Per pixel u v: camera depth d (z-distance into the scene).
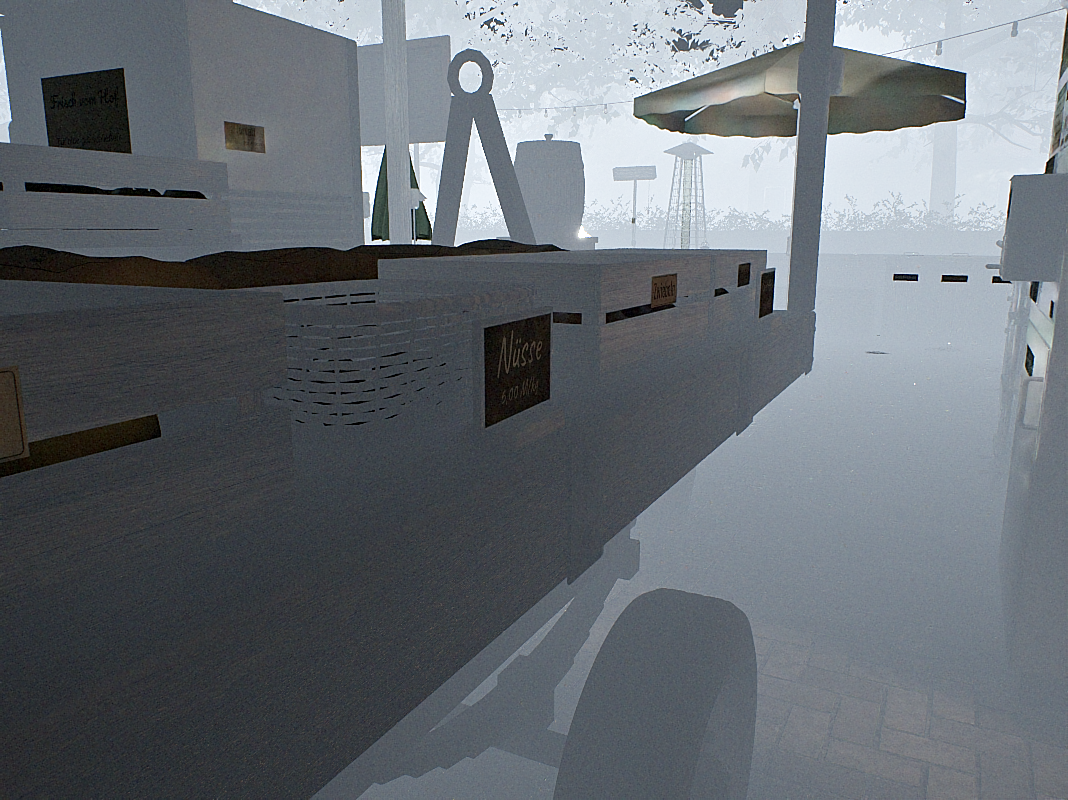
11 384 0.299
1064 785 1.771
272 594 0.342
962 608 2.600
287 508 0.435
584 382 0.815
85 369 0.325
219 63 1.500
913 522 3.373
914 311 8.645
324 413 0.539
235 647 0.323
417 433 0.608
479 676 1.185
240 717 0.329
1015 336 3.548
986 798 1.728
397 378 0.557
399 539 0.414
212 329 0.378
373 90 3.430
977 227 12.289
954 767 1.828
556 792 1.078
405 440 0.588
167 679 0.295
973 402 5.754
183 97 1.439
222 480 0.392
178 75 1.426
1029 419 2.192
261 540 0.398
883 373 6.916
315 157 1.741
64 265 0.694
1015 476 2.423
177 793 0.304
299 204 1.707
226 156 1.534
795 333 1.378
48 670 0.280
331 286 0.745
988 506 3.572
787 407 5.575
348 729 0.392
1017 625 2.033
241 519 0.407
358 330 0.523
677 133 47.611
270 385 0.414
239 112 1.551
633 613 1.232
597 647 2.354
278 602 0.342
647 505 0.763
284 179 1.669
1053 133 2.407
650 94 6.370
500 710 1.266
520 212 1.814
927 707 2.065
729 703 1.389
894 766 1.833
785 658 2.294
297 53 1.667
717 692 1.177
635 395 0.755
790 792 1.746
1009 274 1.999
